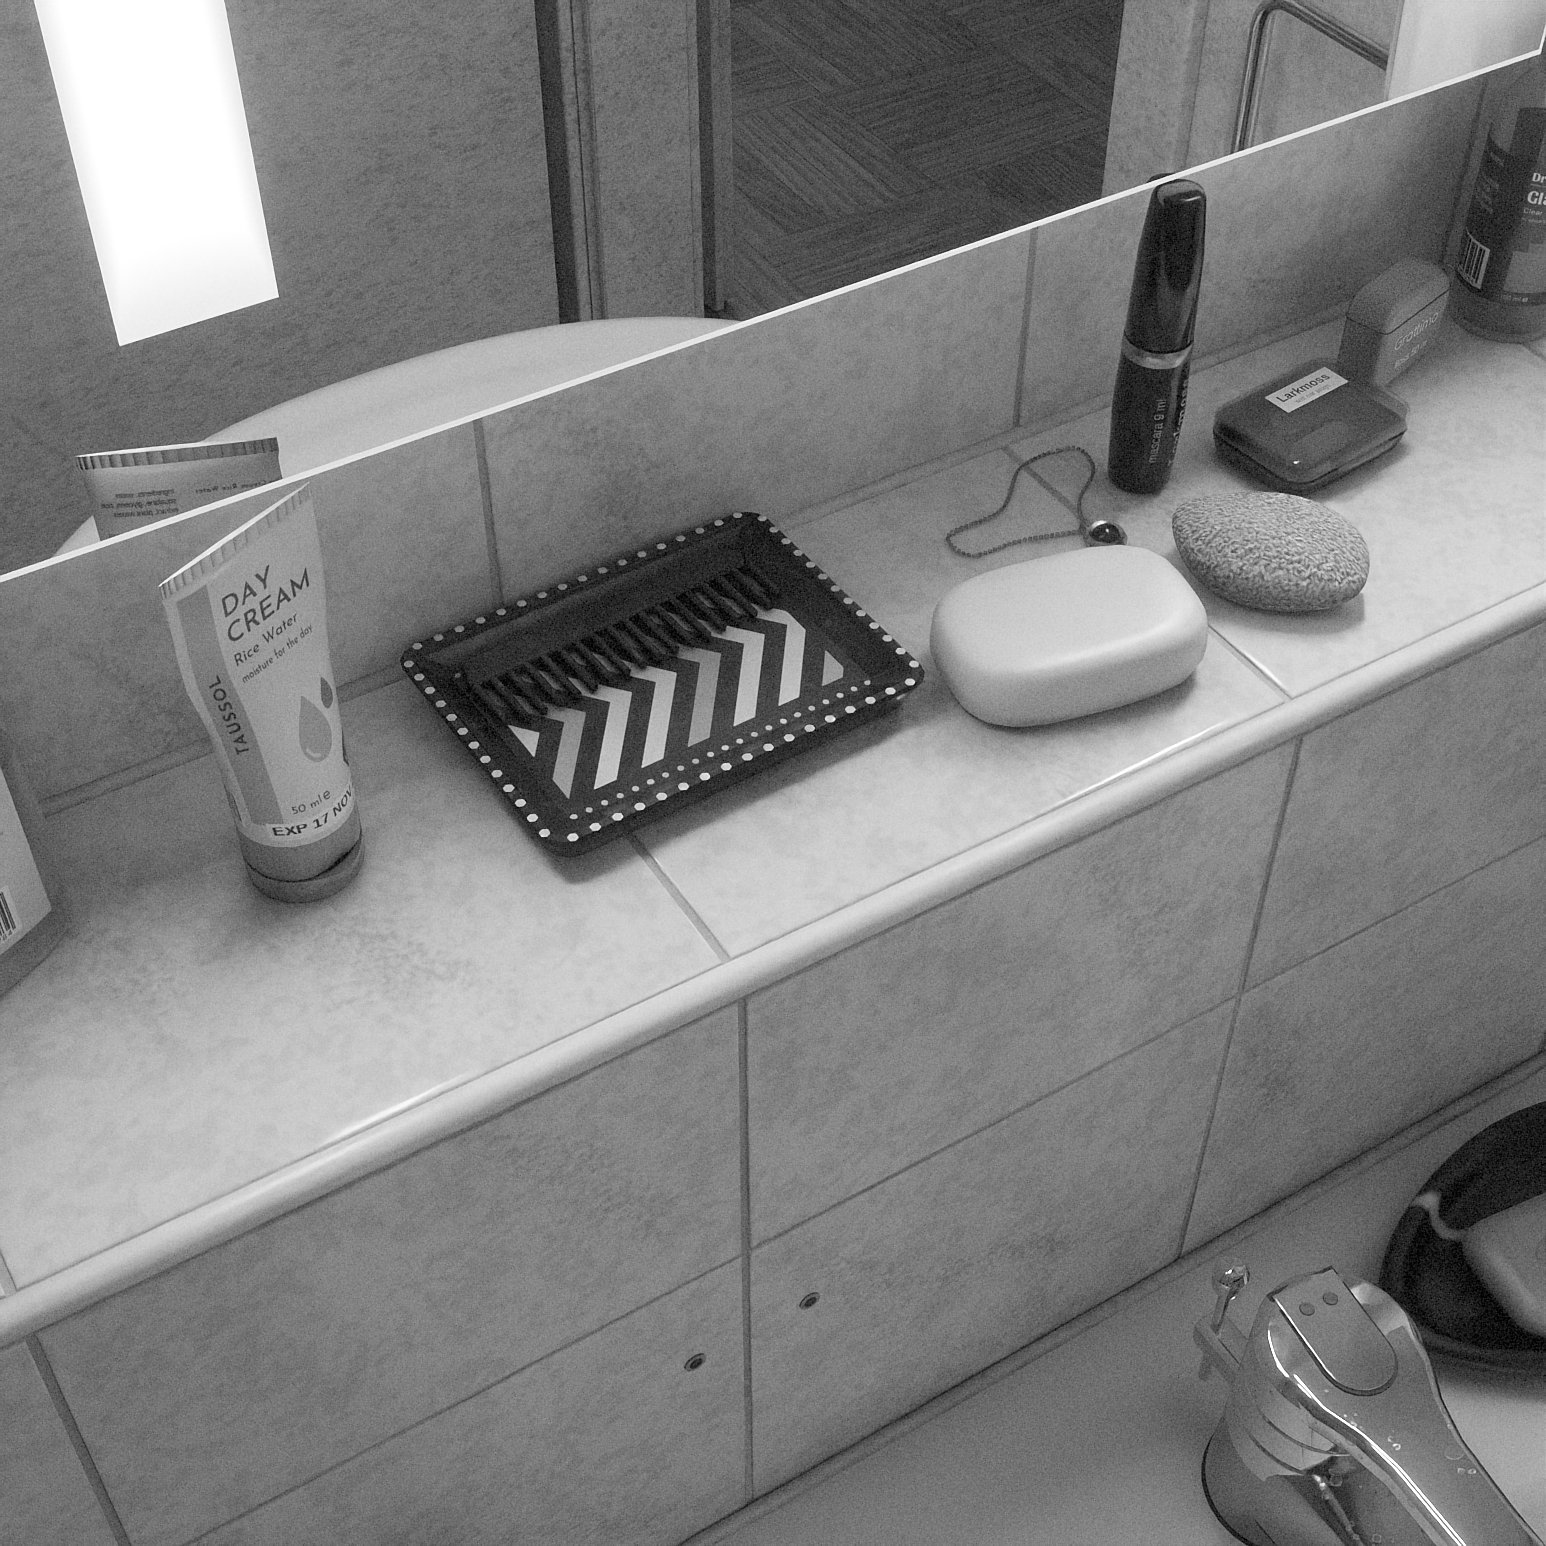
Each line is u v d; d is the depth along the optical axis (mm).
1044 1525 812
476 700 666
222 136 502
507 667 671
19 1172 557
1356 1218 905
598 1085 596
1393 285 772
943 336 726
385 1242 588
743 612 695
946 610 671
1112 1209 824
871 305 700
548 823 626
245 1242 556
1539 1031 945
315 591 580
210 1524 628
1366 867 760
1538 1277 860
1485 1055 929
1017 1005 690
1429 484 754
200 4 480
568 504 683
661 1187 645
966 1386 846
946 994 663
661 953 607
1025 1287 826
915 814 644
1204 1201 866
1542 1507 824
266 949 608
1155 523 739
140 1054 583
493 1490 704
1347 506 746
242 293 530
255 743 576
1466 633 700
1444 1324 862
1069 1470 827
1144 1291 877
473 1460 686
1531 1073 954
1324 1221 904
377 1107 571
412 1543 697
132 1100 572
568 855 624
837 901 621
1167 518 741
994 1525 812
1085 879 665
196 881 626
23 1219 547
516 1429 688
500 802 648
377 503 643
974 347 737
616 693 669
